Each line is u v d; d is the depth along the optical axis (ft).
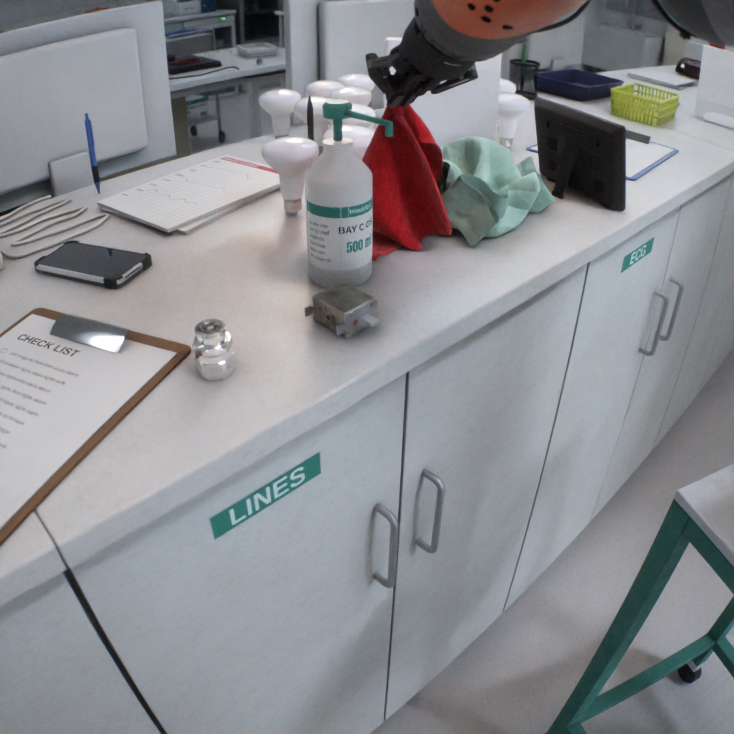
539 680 4.455
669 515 2.412
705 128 4.882
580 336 3.282
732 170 4.149
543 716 4.191
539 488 3.875
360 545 2.551
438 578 3.333
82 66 3.294
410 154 2.500
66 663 1.646
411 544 2.891
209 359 1.883
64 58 3.191
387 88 2.165
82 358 1.995
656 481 6.182
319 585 2.463
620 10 15.457
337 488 2.249
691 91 6.434
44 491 1.517
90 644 1.689
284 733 2.911
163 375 1.930
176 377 1.940
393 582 2.663
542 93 5.464
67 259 2.542
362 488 2.368
